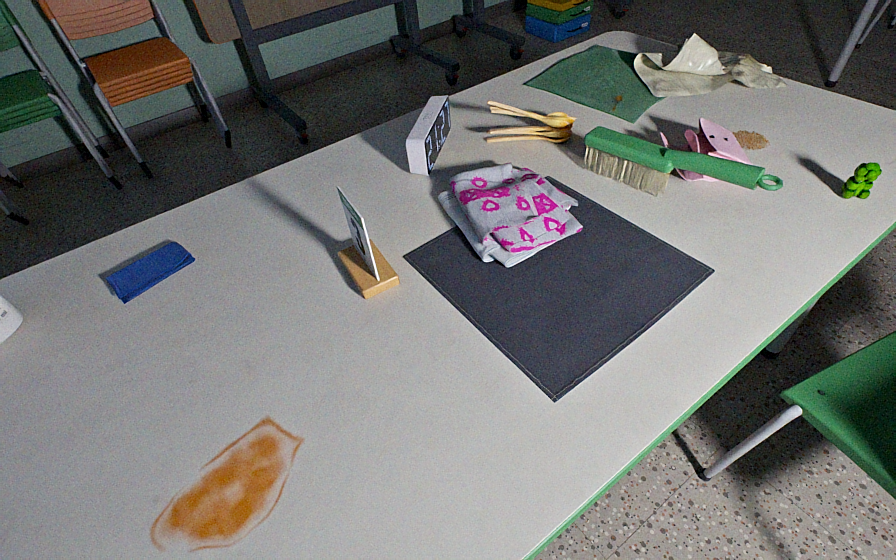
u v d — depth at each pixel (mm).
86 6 1876
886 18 2746
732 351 558
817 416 768
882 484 705
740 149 786
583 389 539
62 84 2120
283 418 543
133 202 2038
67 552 461
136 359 619
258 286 696
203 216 826
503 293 648
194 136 2409
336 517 464
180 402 569
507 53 2824
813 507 1021
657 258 671
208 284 707
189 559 449
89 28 1985
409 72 2745
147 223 825
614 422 509
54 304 703
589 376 550
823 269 634
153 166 2234
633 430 502
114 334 653
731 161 669
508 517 452
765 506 1030
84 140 1882
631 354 566
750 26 2819
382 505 469
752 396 1207
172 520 474
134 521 477
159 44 2013
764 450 1112
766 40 2667
